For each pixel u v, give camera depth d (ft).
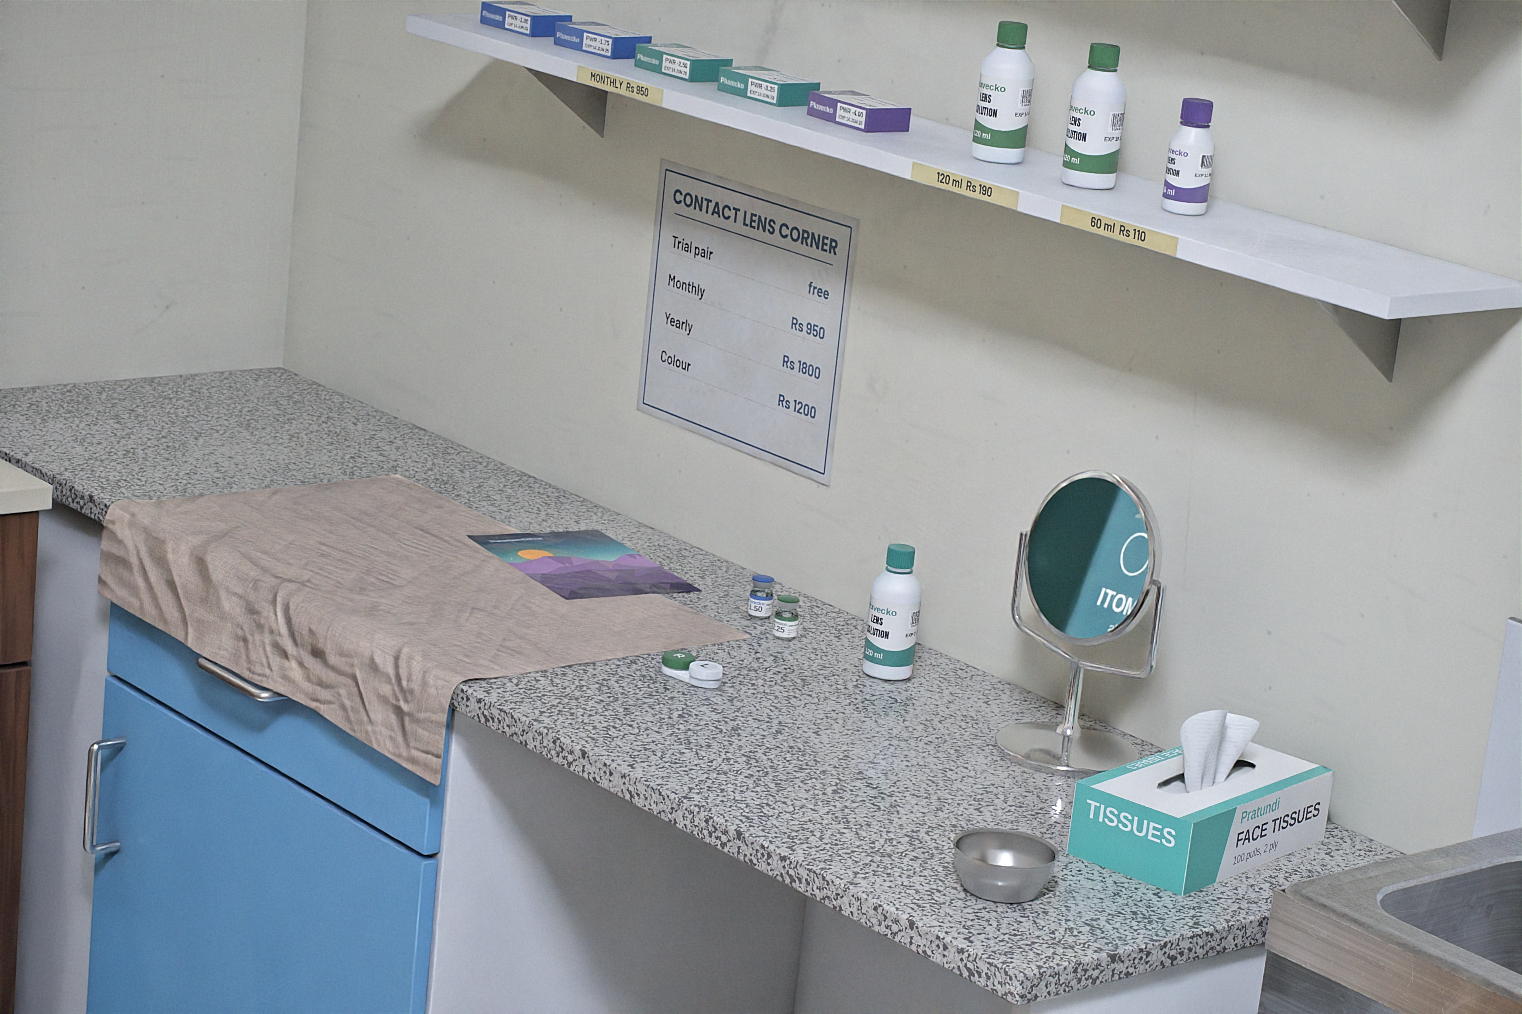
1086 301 10.188
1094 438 10.215
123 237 12.860
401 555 11.160
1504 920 8.615
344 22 12.927
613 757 9.536
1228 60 9.690
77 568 11.751
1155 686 10.122
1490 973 7.838
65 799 11.961
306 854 10.721
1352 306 8.701
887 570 10.397
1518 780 9.135
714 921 11.066
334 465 12.132
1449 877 8.447
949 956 8.531
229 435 12.373
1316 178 9.491
